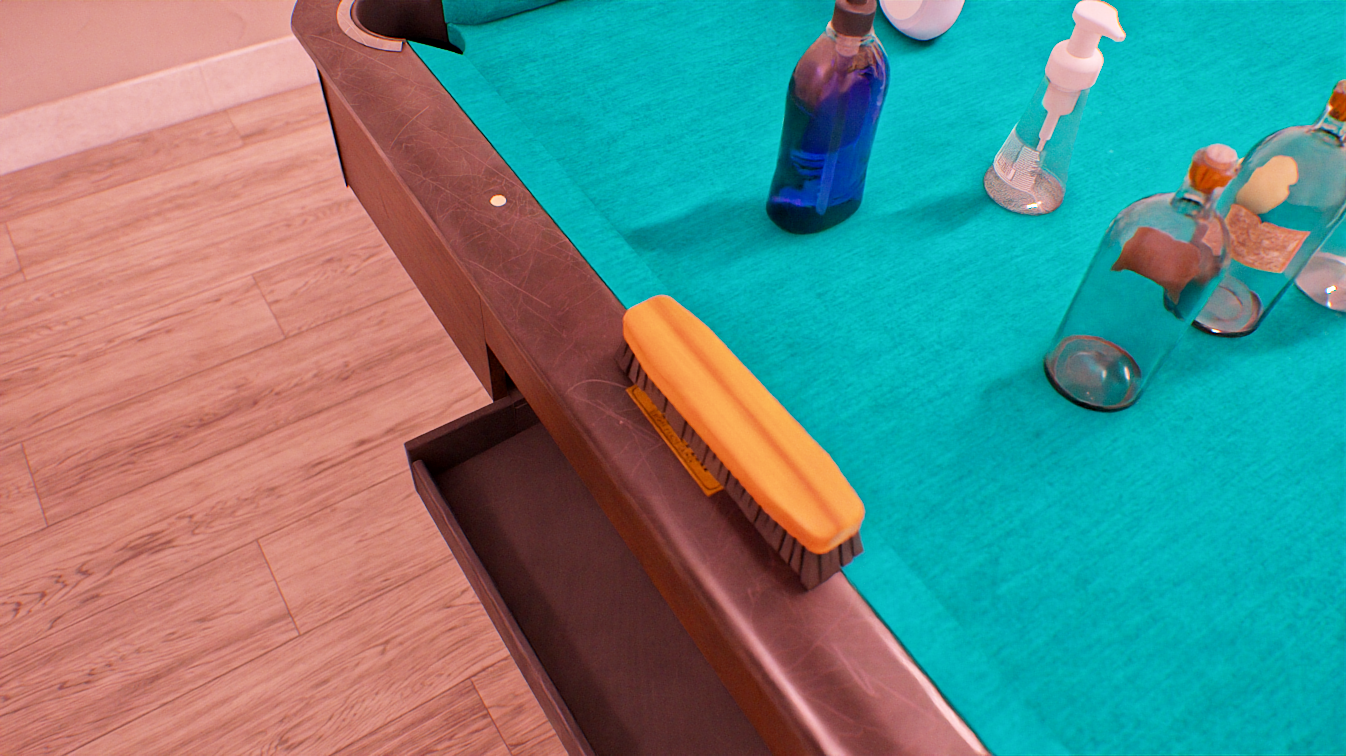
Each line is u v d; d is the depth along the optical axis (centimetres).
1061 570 74.4
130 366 174.9
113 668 141.6
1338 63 118.8
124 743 135.4
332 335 181.7
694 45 114.0
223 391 172.6
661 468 73.5
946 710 63.1
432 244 99.7
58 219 196.2
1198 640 71.5
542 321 81.9
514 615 91.8
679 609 79.0
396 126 96.4
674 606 79.8
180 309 183.6
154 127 214.1
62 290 184.9
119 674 141.2
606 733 89.5
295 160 210.8
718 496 72.0
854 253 94.2
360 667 143.7
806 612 66.8
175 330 180.5
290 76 223.5
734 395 70.8
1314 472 81.3
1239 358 88.6
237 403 171.2
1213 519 77.9
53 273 187.4
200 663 142.8
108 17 195.7
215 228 197.0
